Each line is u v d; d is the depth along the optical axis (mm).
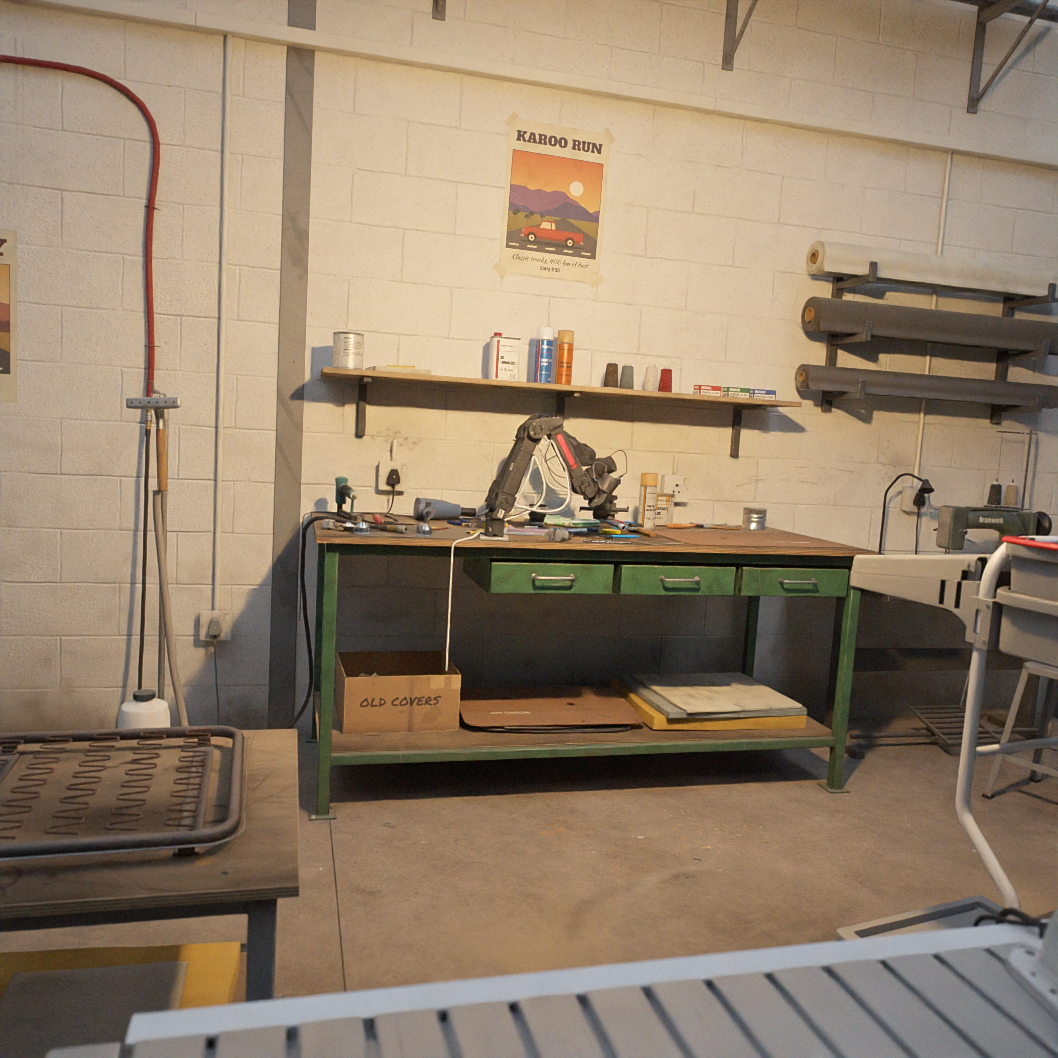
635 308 3714
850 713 4211
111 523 3310
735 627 4006
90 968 1673
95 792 1419
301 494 3468
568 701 3408
